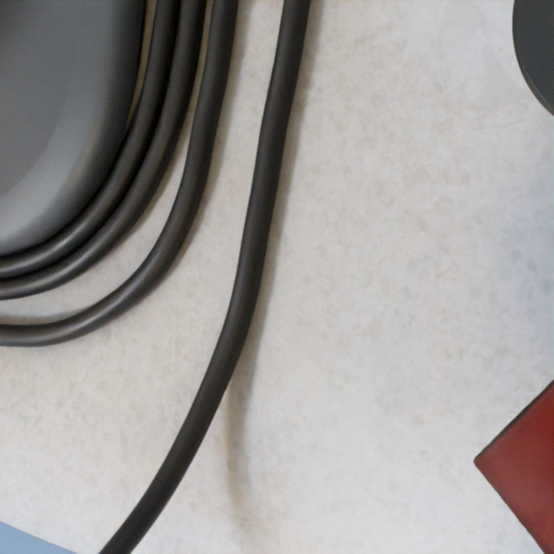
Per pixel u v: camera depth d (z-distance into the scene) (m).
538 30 0.305
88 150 0.435
